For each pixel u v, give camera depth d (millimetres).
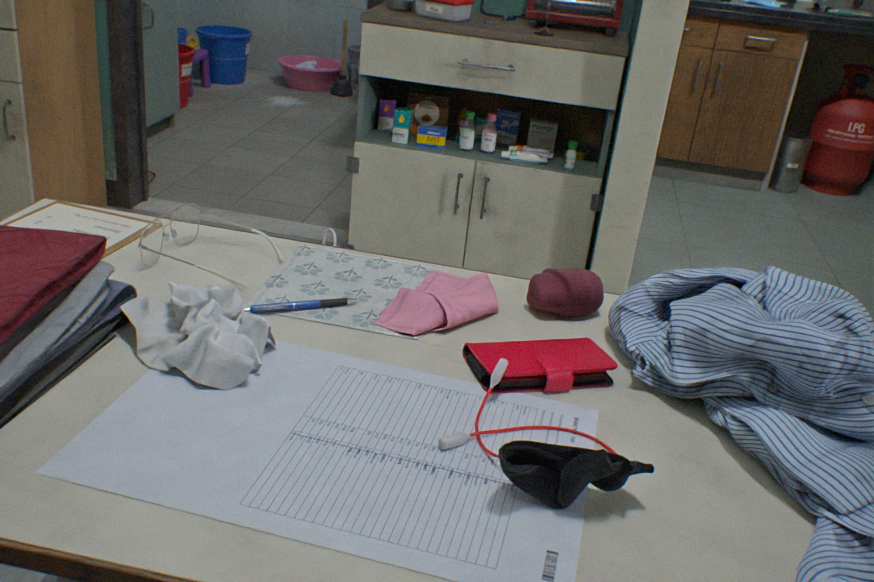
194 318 917
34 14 2608
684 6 2203
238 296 953
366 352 947
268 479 735
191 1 5153
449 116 2836
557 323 1057
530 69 2417
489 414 859
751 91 4013
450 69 2458
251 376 878
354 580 642
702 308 895
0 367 757
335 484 738
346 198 3549
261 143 4116
